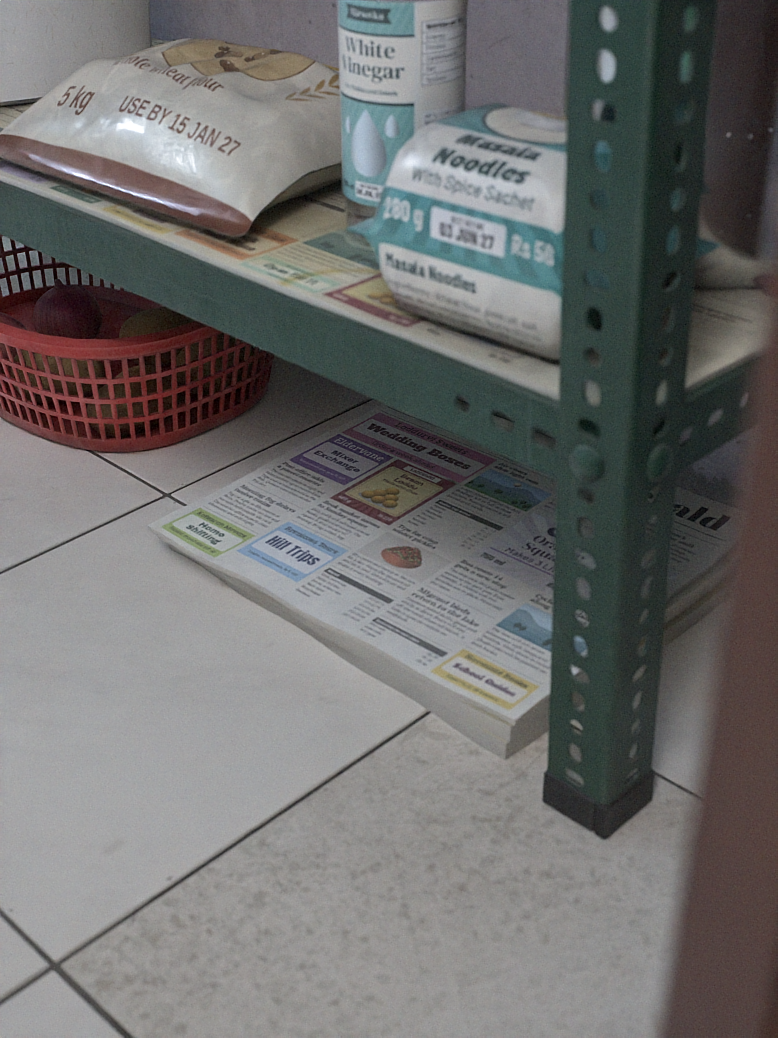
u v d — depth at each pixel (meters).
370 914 0.664
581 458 0.594
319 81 0.832
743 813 0.185
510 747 0.754
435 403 0.658
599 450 0.590
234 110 0.795
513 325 0.624
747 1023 0.201
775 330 0.152
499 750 0.755
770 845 0.184
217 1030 0.607
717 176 0.673
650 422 0.581
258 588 0.854
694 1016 0.209
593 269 0.549
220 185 0.776
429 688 0.780
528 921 0.659
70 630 0.859
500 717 0.749
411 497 0.939
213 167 0.782
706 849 0.193
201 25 1.167
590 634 0.645
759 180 0.675
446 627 0.814
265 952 0.644
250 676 0.820
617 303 0.548
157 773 0.749
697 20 0.498
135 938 0.652
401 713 0.790
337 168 0.810
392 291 0.666
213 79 0.814
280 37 1.105
